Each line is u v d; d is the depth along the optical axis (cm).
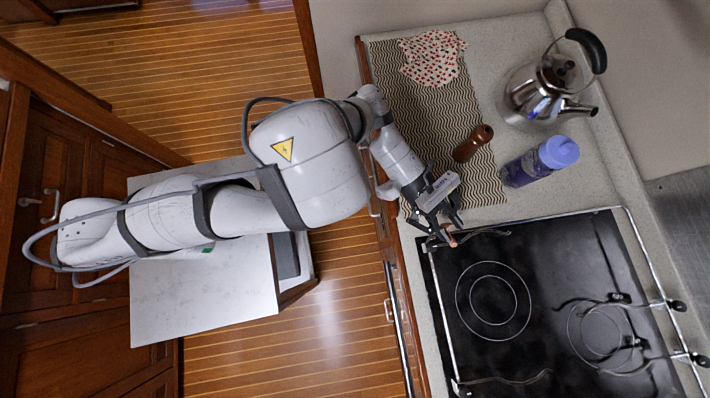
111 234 34.0
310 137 20.8
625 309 64.8
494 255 67.7
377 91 50.0
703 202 56.2
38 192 85.6
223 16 196.1
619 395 60.6
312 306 149.6
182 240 31.0
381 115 49.9
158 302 68.1
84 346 92.0
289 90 181.8
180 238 30.6
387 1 74.6
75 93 96.5
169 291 68.7
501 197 71.7
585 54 75.3
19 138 78.6
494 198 71.7
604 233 69.0
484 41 83.5
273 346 144.8
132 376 108.2
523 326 63.8
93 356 94.5
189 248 61.0
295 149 20.8
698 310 59.7
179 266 70.2
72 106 94.6
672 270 62.4
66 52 188.5
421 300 65.7
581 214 70.2
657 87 61.2
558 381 61.2
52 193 89.3
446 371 61.6
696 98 55.1
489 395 60.5
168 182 30.9
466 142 66.8
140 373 112.2
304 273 139.4
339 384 140.6
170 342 131.9
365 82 76.8
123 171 119.7
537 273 66.7
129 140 119.3
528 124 73.0
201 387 140.3
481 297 65.3
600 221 69.7
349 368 142.4
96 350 95.8
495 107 78.2
